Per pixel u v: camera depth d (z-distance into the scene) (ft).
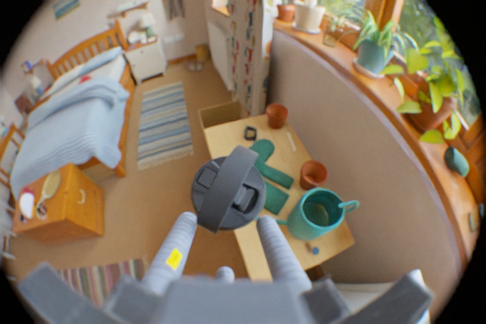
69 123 3.609
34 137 3.600
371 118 1.390
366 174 1.658
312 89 2.181
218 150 2.180
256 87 3.152
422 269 0.876
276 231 0.394
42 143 3.355
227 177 0.381
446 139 0.901
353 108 1.591
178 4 5.668
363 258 1.855
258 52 2.552
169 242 0.323
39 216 2.534
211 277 3.466
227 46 4.523
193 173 4.860
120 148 4.928
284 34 2.381
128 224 4.121
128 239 3.908
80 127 3.427
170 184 4.709
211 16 5.970
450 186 0.693
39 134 3.640
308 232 1.323
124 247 3.791
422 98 0.809
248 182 0.517
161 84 7.429
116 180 4.839
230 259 3.672
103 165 4.471
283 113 2.263
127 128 5.793
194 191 0.491
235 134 2.303
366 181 1.678
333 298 0.165
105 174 4.796
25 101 5.162
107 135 4.037
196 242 3.895
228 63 5.018
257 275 1.441
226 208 0.375
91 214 3.704
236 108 4.819
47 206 2.684
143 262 3.613
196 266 3.600
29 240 3.511
